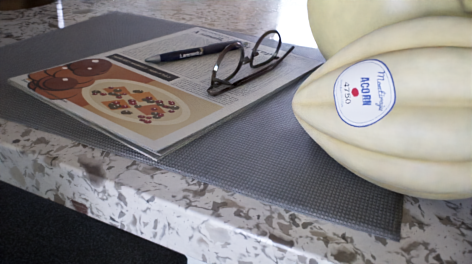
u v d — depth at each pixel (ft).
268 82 1.405
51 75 1.333
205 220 0.831
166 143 1.002
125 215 0.929
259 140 1.094
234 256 0.840
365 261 0.752
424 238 0.815
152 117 1.130
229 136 1.102
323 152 1.063
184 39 1.753
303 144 1.091
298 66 1.559
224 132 1.119
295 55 1.667
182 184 0.915
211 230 0.836
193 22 2.062
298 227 0.819
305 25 2.152
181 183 0.918
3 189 2.111
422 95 0.734
